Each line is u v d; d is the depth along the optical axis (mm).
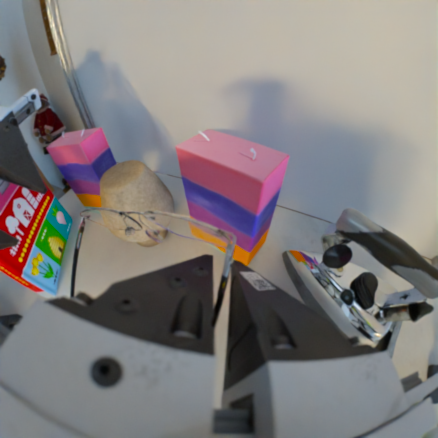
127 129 338
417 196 173
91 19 168
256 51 158
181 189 354
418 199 174
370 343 137
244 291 64
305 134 207
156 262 252
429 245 201
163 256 259
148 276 58
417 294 110
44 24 530
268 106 203
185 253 261
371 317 142
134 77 240
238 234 196
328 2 87
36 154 1249
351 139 181
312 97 171
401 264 106
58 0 130
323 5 92
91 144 224
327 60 134
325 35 115
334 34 110
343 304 163
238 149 159
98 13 158
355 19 88
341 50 119
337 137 189
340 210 260
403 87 108
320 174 236
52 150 222
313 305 195
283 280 227
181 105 252
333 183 235
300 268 213
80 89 296
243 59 171
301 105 184
